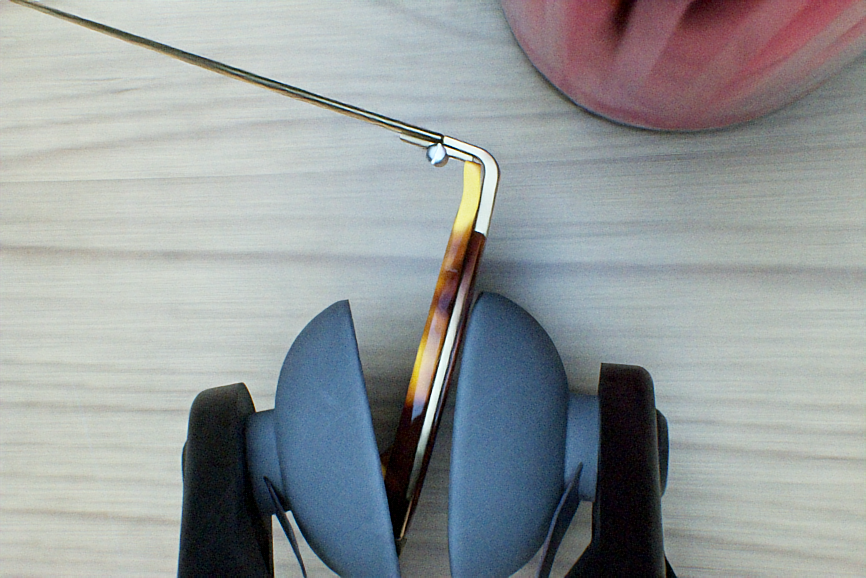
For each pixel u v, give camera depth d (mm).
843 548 130
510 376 91
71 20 117
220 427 95
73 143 150
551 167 137
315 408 90
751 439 132
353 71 142
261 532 103
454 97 139
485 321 95
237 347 146
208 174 146
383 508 87
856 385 130
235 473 90
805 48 87
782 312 131
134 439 149
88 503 151
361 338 142
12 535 153
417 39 140
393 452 95
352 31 142
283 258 144
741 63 91
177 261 147
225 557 81
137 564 149
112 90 149
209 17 146
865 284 129
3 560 153
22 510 153
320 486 89
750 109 118
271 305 145
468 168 99
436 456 140
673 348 134
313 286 143
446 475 140
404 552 141
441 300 95
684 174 133
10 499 153
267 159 145
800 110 130
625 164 135
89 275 150
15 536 153
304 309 144
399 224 141
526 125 137
